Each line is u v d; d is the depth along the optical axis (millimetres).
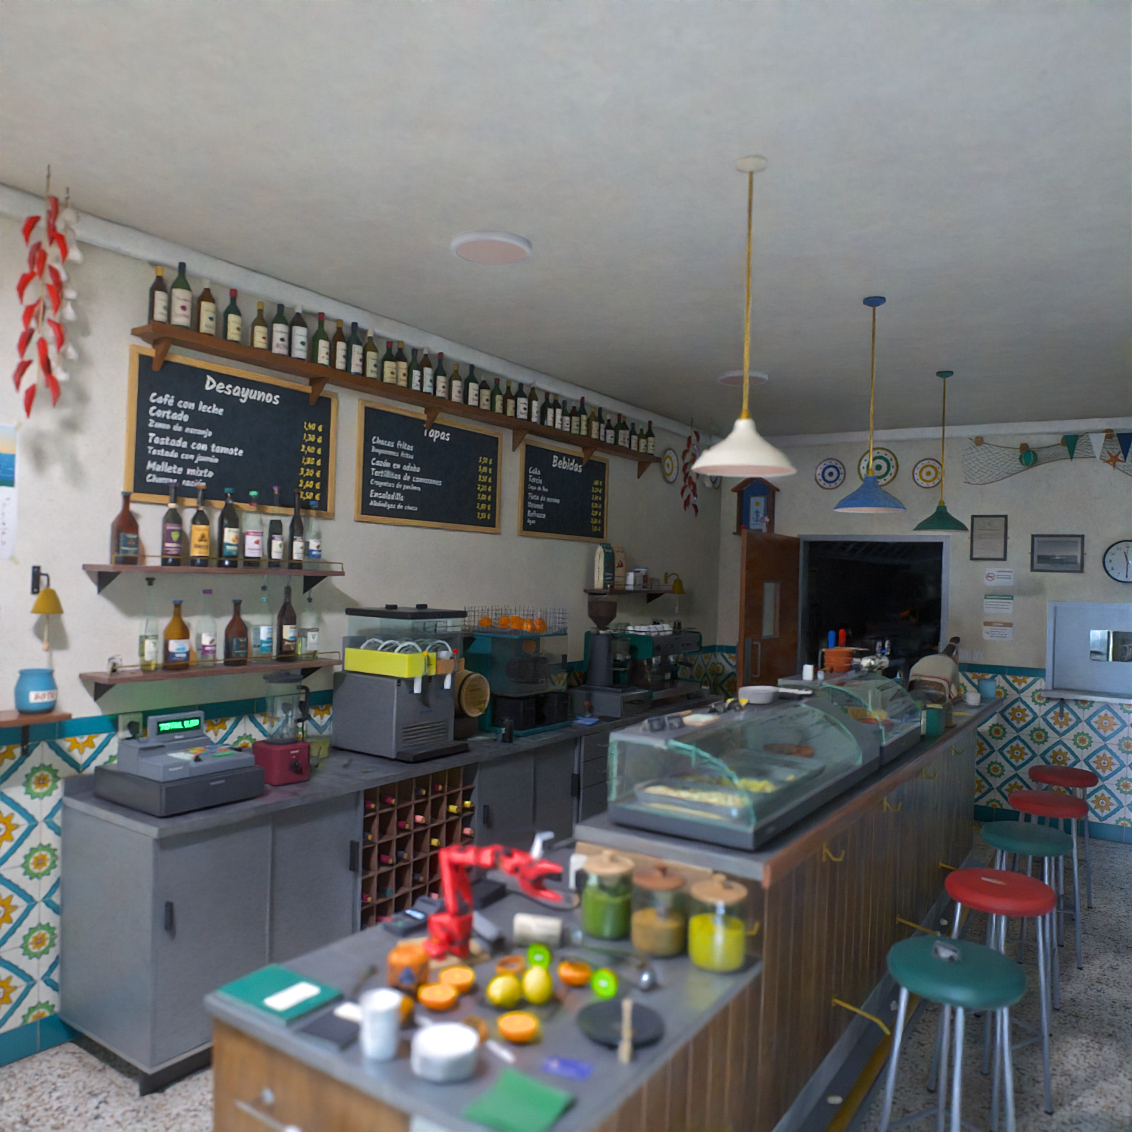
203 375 3521
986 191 2677
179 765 2938
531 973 1799
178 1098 2815
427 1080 1509
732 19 1893
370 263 3527
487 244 3205
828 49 1987
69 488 3099
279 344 3729
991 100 2165
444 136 2464
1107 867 5491
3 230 2886
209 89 2237
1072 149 2388
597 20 1915
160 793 2860
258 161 2644
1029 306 3762
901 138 2379
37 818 3026
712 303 3907
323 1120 1586
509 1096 1455
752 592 6468
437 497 4695
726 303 3900
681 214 2953
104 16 1929
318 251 3405
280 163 2655
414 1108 1450
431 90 2224
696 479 7339
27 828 2998
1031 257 3199
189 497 3484
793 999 2675
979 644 6581
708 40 1974
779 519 7466
